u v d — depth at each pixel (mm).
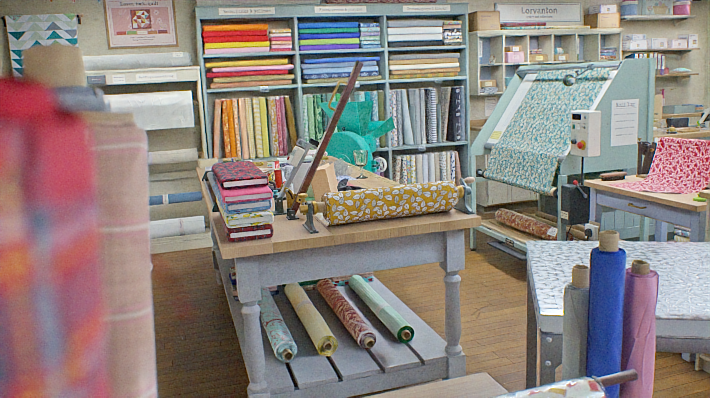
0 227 74
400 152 6274
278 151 5639
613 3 6763
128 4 5283
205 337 3500
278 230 2318
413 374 2498
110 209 369
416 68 5912
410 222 2341
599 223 3441
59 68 425
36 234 79
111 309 371
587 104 3939
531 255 2136
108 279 369
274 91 5782
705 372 2788
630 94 3756
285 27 5709
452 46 5936
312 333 2663
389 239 2363
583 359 1259
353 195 2300
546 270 1964
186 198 5490
